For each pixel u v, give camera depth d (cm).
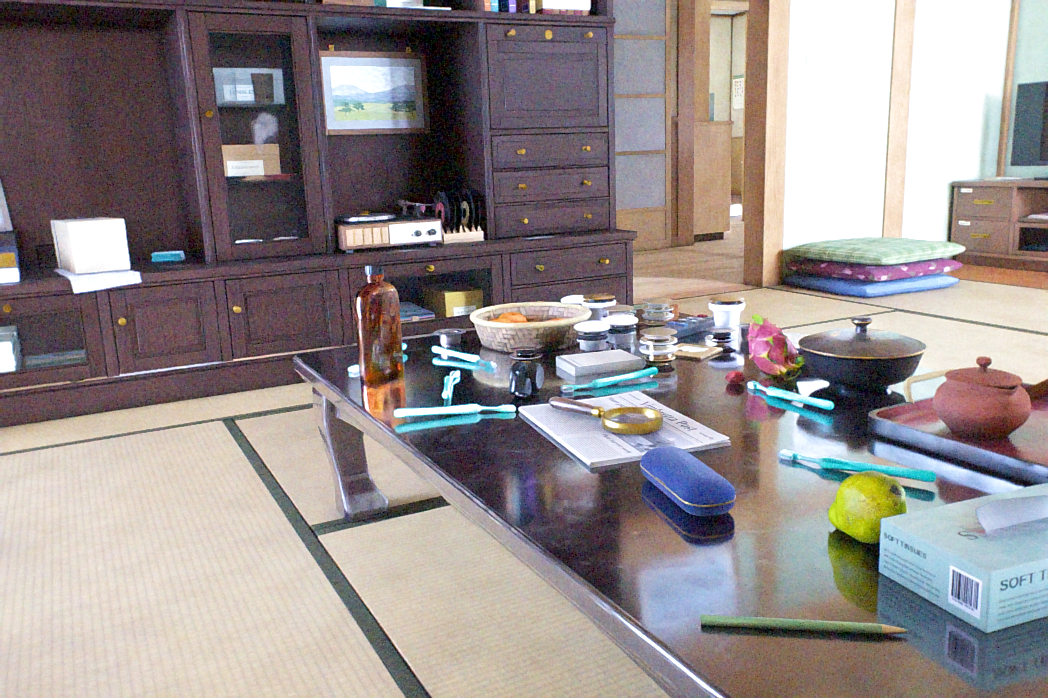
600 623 82.0
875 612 77.6
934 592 78.4
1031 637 73.2
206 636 144.3
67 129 308.5
